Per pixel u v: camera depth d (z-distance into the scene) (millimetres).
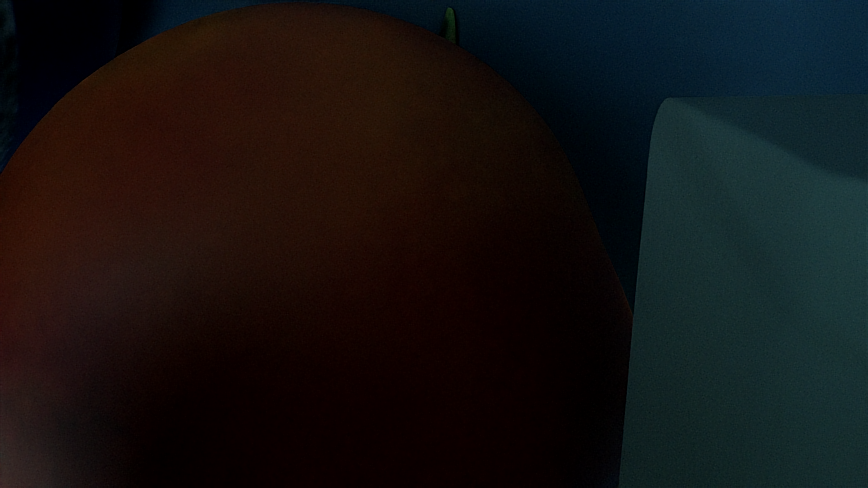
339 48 93
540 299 89
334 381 81
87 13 121
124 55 100
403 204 84
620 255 116
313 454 81
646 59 104
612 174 112
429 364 83
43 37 117
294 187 84
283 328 81
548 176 93
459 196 86
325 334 81
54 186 90
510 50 111
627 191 112
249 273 82
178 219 84
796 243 50
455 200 86
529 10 108
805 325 50
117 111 92
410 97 90
